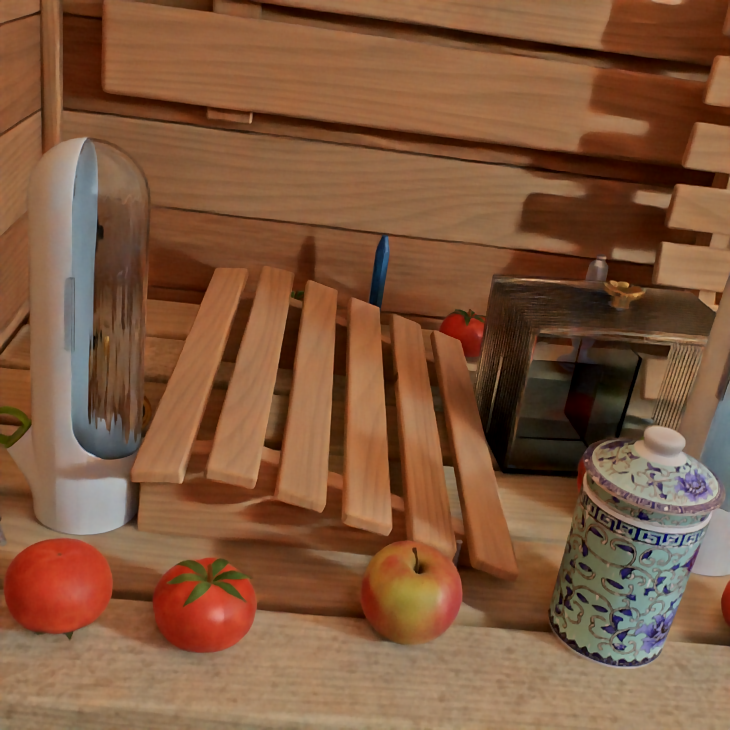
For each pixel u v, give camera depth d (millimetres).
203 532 629
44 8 864
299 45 869
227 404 636
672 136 922
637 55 891
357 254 1001
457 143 954
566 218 994
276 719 501
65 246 531
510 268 1016
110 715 493
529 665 563
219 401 813
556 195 982
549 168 970
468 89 893
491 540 618
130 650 529
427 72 885
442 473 671
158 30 857
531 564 657
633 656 565
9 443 612
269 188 965
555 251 1009
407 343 869
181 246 988
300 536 631
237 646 543
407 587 535
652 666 577
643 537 528
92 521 613
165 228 979
